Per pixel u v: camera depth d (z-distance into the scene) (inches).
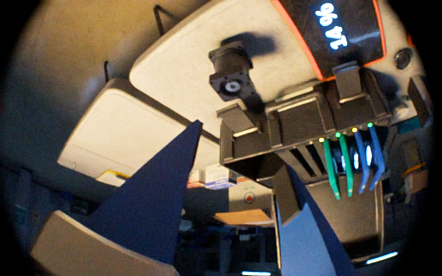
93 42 40.96
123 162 32.67
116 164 33.83
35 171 174.55
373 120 11.01
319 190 26.75
